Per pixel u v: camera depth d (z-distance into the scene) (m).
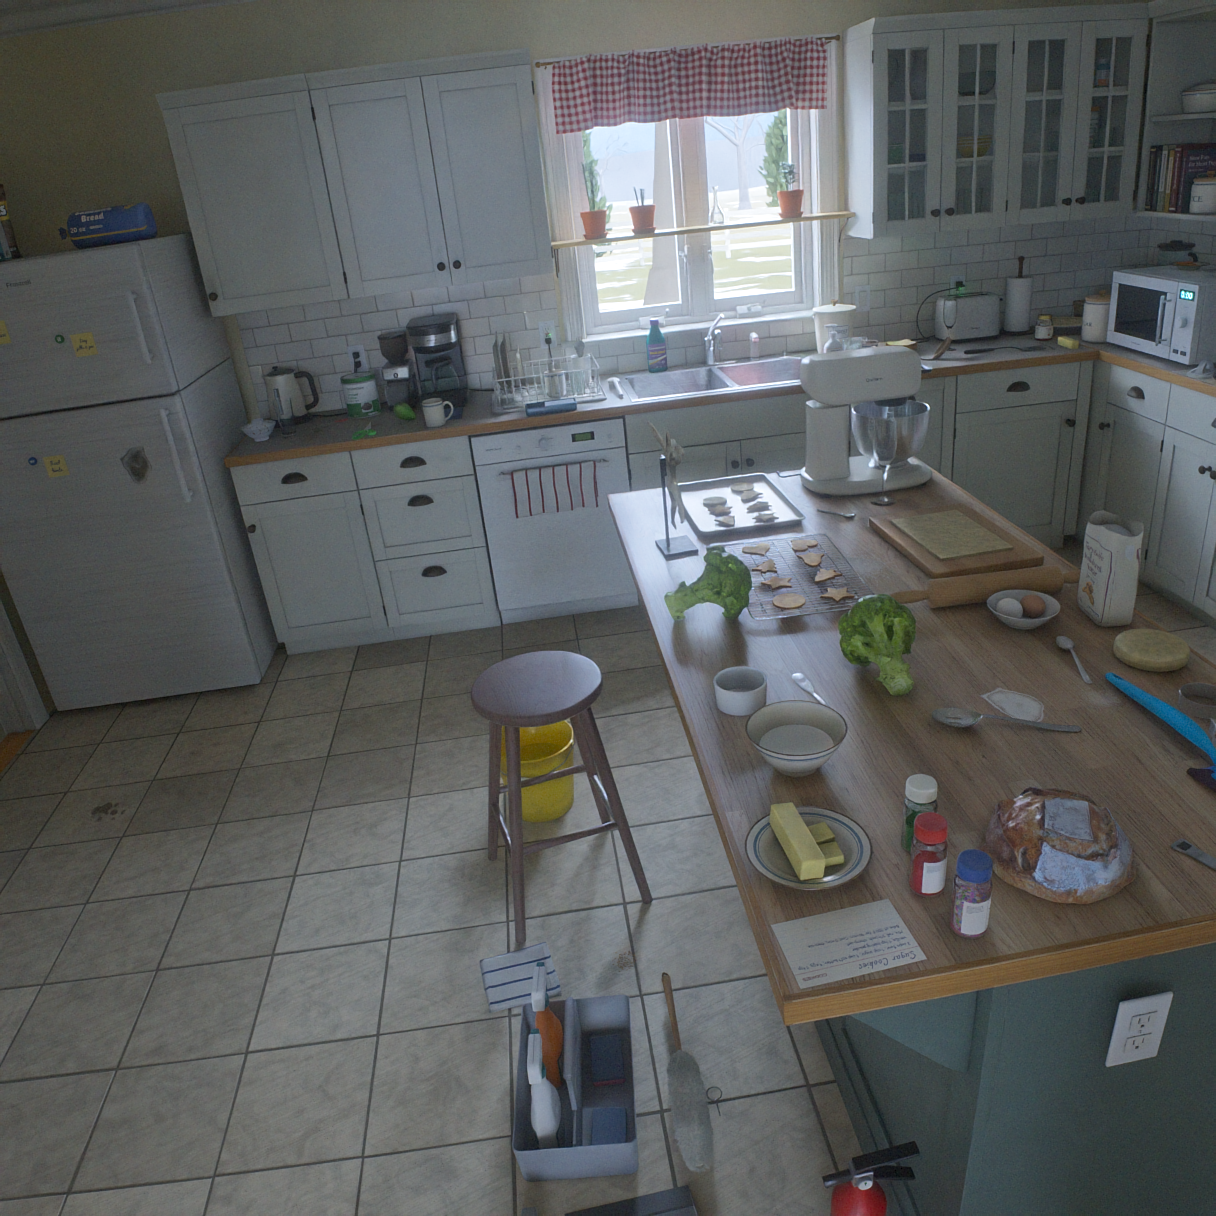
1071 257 4.149
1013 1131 1.200
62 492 3.284
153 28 3.400
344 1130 1.913
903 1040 1.140
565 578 3.883
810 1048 1.989
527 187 3.501
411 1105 1.956
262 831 2.883
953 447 3.845
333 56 3.515
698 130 3.871
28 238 3.652
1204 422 3.176
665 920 2.382
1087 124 3.605
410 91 3.312
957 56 3.453
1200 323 3.244
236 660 3.634
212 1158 1.874
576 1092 1.803
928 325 4.213
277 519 3.657
